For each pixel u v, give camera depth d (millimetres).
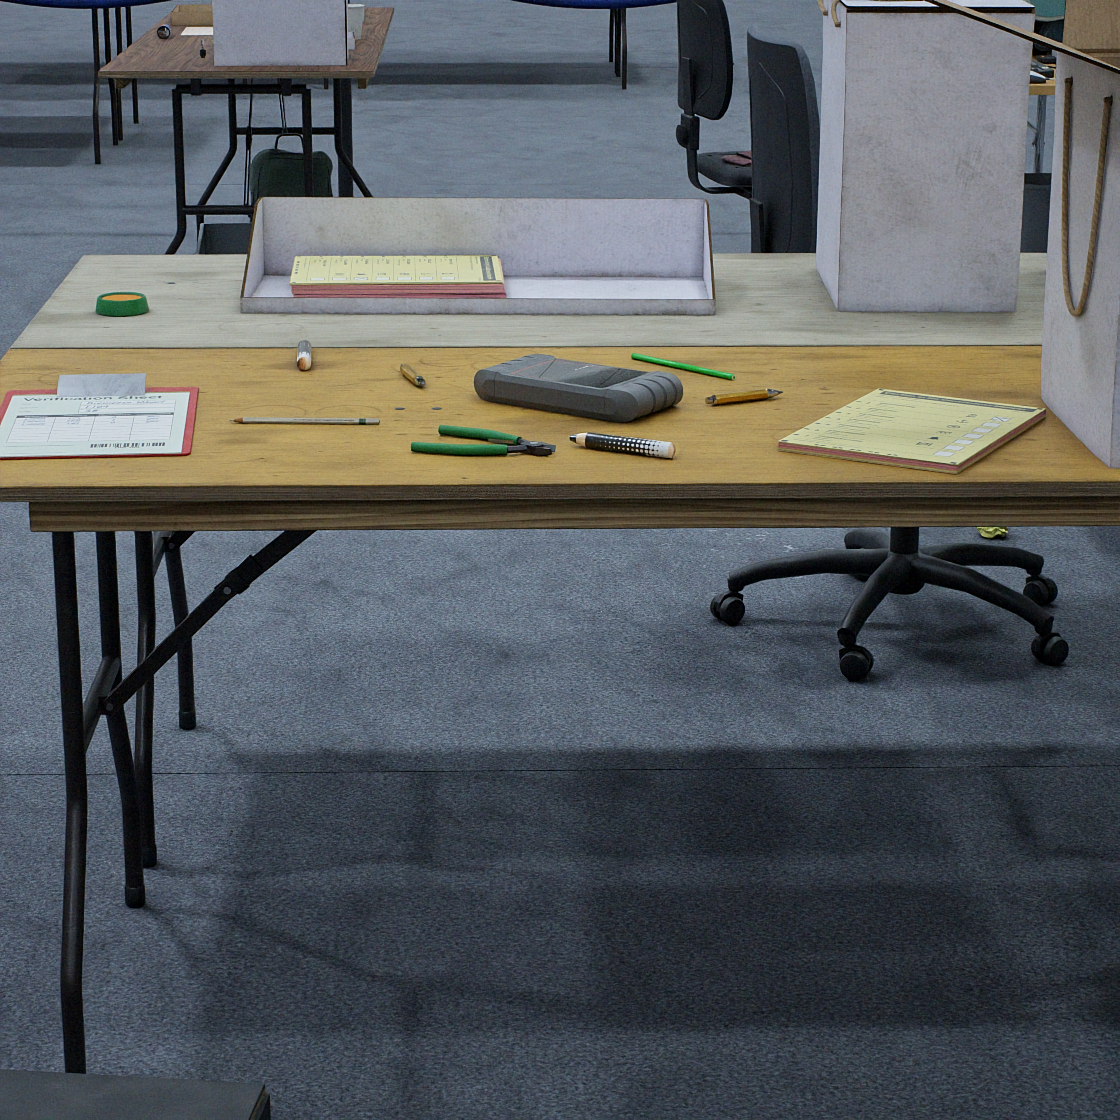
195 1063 3149
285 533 3151
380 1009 3287
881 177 3623
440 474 2824
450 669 4528
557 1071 3133
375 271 3758
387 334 3520
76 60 13882
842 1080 3114
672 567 5111
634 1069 3138
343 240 3891
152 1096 2657
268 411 3097
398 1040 3208
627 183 9837
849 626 4467
